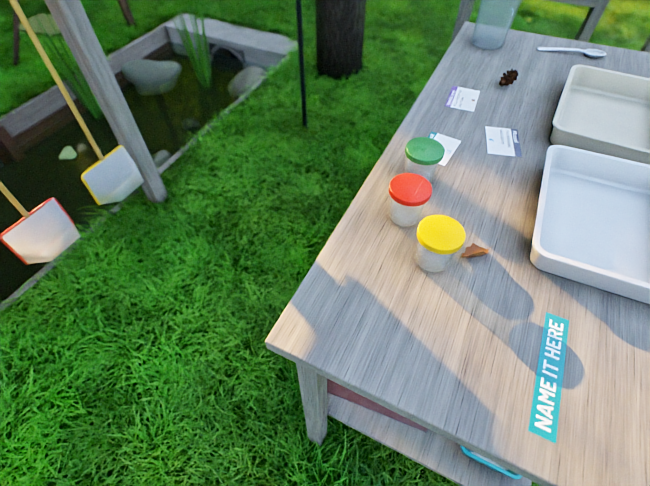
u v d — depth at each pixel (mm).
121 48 2852
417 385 561
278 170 1927
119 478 1137
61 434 1181
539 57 1160
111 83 1406
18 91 2446
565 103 998
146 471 1161
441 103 1015
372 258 704
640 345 597
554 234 730
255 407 1235
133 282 1565
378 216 768
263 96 2389
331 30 2316
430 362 582
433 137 923
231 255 1629
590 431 522
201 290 1510
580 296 651
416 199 684
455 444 1000
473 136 926
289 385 1285
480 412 538
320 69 2556
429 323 622
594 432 521
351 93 2427
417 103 1016
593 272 619
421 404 545
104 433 1216
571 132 843
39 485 1114
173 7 3224
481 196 800
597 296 650
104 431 1201
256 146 2078
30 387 1281
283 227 1721
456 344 599
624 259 692
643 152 802
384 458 1148
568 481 487
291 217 1777
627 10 3110
